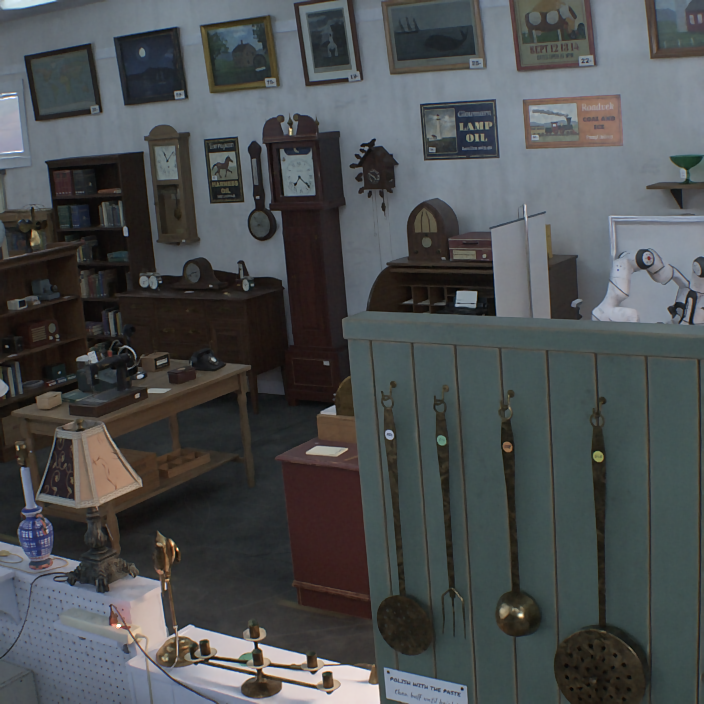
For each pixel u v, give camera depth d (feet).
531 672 7.014
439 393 6.936
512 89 25.493
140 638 10.206
